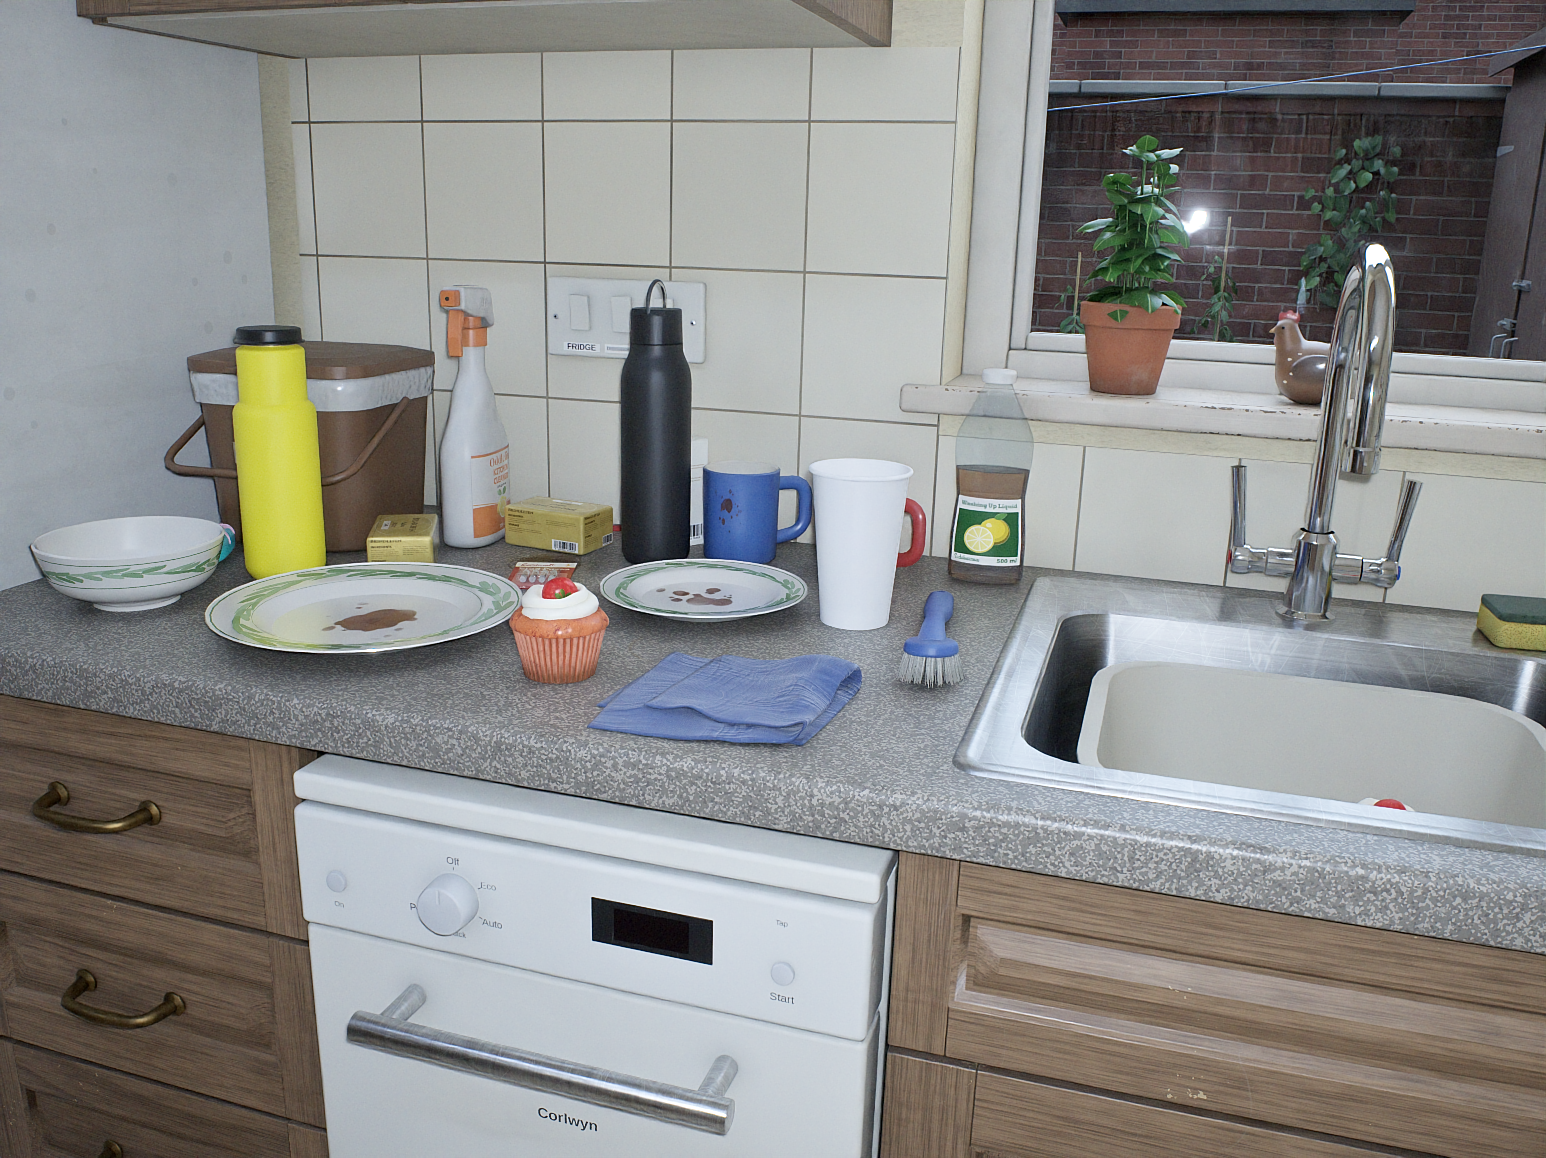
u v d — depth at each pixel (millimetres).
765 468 1348
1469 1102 762
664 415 1253
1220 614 1186
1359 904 731
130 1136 1154
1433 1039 759
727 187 1340
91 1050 1133
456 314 1295
